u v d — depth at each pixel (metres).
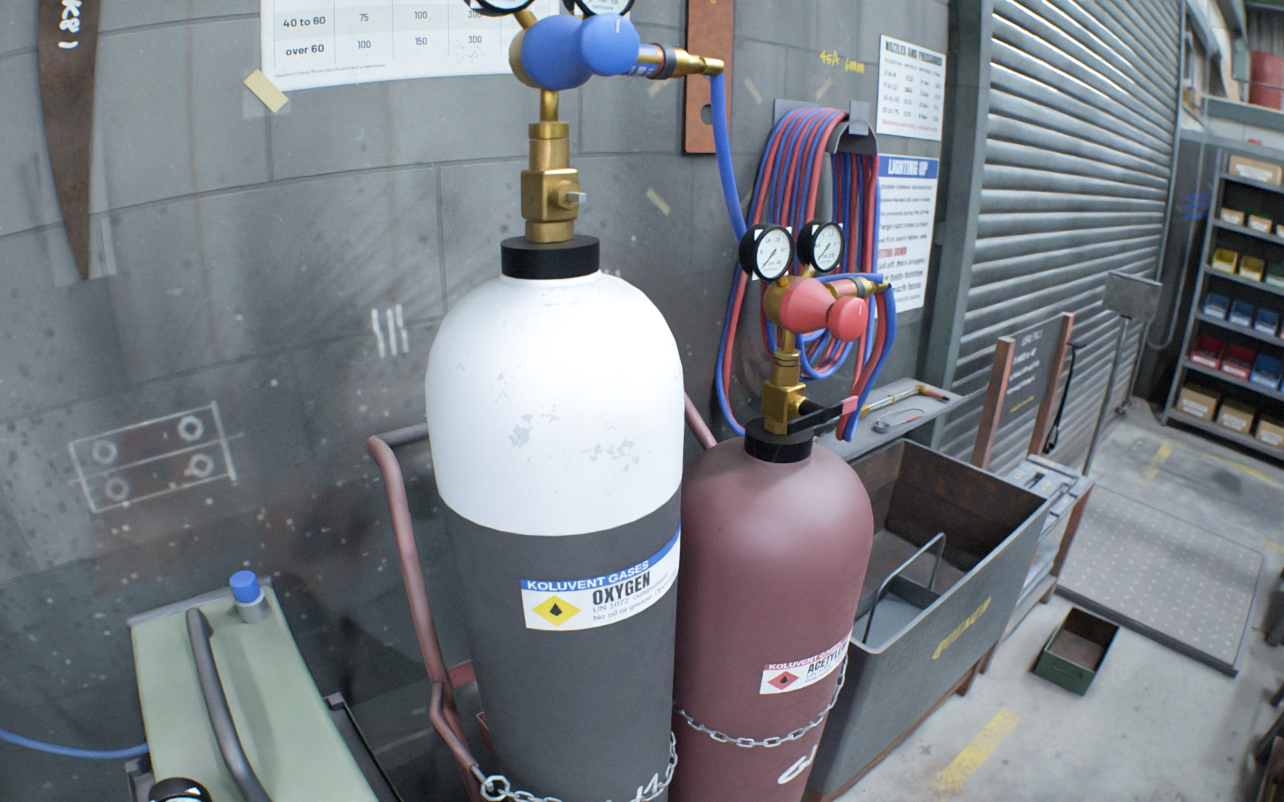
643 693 0.673
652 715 0.705
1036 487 1.874
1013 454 2.541
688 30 1.012
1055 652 2.018
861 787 1.582
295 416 0.838
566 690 0.625
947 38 1.486
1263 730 1.490
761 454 0.799
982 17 1.400
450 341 0.531
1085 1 1.861
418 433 0.911
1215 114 4.635
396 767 1.144
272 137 0.696
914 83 1.446
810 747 0.948
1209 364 3.487
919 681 1.367
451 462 0.548
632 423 0.535
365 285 0.848
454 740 0.720
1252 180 2.943
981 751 1.659
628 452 0.541
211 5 0.578
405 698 1.109
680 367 0.600
